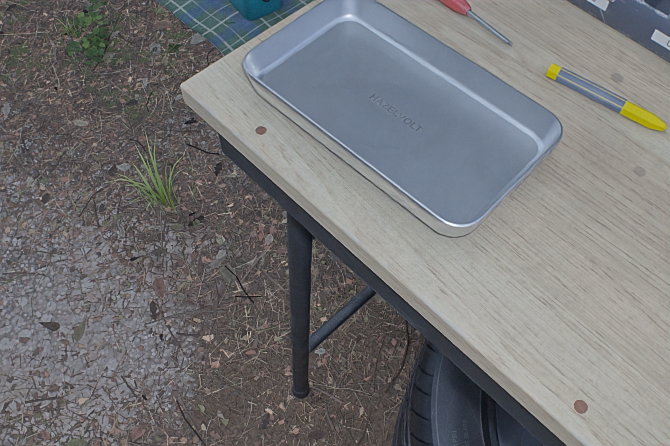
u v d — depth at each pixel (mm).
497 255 487
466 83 557
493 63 592
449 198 500
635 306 466
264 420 1233
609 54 600
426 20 621
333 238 537
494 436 826
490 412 842
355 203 511
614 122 556
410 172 513
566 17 626
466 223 460
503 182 509
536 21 622
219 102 565
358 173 526
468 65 545
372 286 537
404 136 532
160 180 1444
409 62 576
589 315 462
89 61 1713
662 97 572
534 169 514
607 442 415
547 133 522
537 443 1055
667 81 583
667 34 577
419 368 886
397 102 551
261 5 1775
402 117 542
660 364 443
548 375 439
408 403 890
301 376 1141
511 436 1044
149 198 1414
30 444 1203
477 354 454
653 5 620
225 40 1762
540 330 456
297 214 566
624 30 608
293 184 520
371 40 590
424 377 858
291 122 553
